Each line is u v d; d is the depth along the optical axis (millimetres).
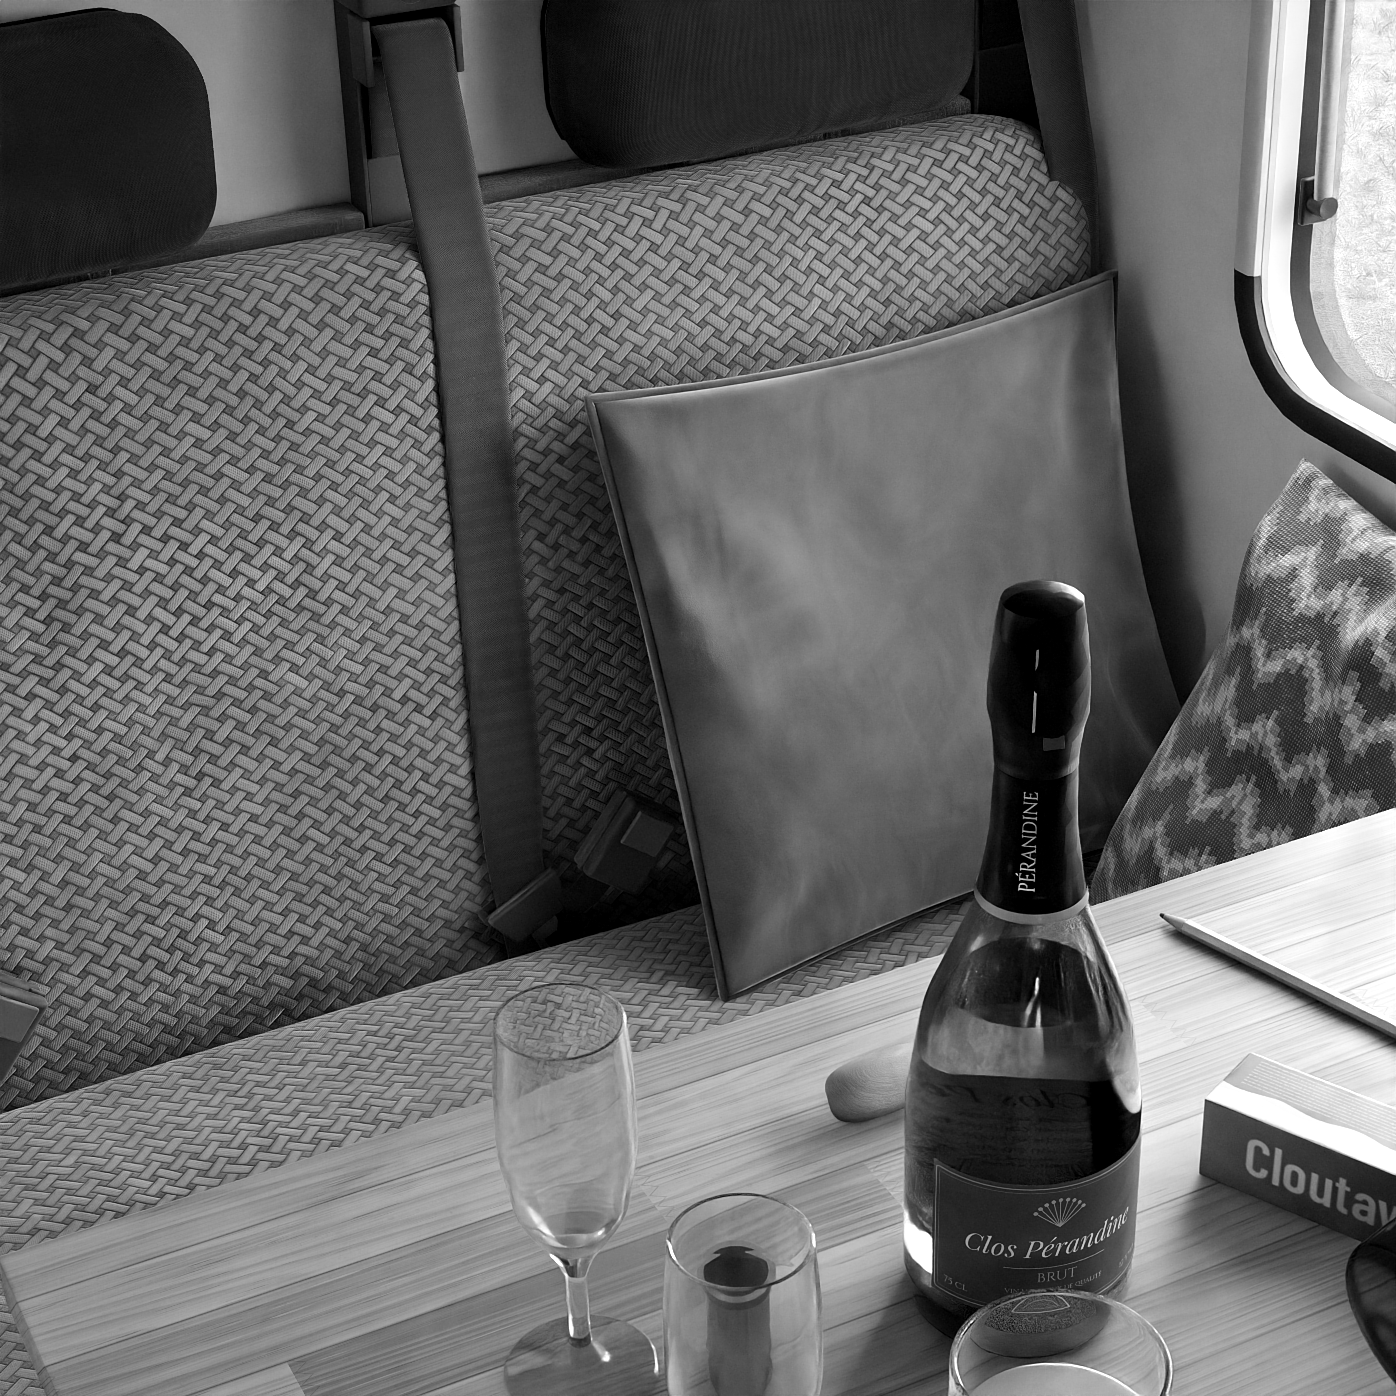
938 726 1871
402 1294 1176
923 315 1920
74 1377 1137
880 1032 1328
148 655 1751
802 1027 1334
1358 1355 1128
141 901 1808
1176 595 2026
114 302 1683
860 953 1869
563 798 1922
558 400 1818
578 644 1886
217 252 1768
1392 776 1641
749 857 1807
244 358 1712
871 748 1843
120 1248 1207
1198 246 1895
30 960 1785
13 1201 1670
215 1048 1808
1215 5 1811
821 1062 1309
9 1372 1543
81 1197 1671
